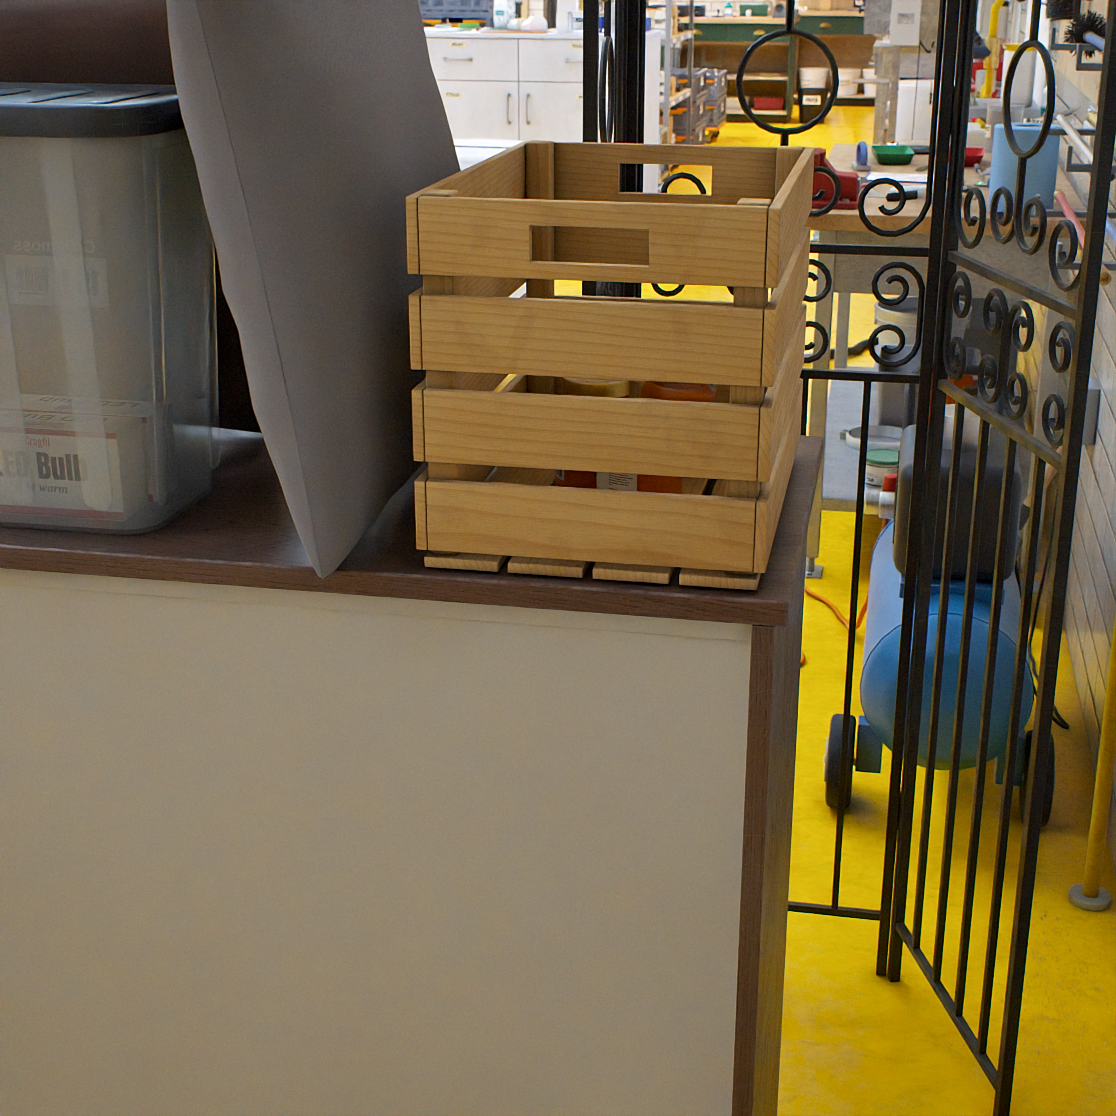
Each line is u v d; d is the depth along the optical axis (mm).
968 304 2130
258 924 1510
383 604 1376
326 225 1299
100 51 1502
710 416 1269
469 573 1354
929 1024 2451
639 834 1403
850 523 4588
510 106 8201
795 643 1652
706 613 1312
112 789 1492
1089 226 1774
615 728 1375
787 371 1405
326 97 1289
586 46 1787
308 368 1303
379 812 1446
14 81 1520
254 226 1272
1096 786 2697
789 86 14924
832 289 3965
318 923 1497
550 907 1444
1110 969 2584
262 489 1564
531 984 1474
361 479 1348
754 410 1261
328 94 1291
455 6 8705
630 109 2209
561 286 7803
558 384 1694
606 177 1615
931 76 10603
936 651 2293
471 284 1435
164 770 1475
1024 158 1943
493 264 1263
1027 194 3814
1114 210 3490
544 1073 1503
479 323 1281
